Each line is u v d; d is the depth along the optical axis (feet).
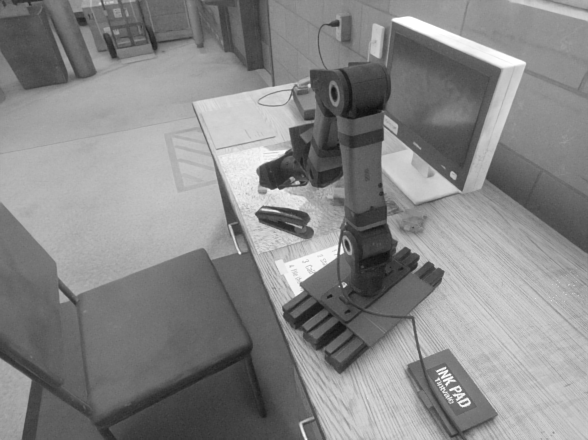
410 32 3.097
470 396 2.032
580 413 1.999
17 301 2.473
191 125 9.958
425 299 2.571
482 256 2.837
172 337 3.383
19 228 3.026
